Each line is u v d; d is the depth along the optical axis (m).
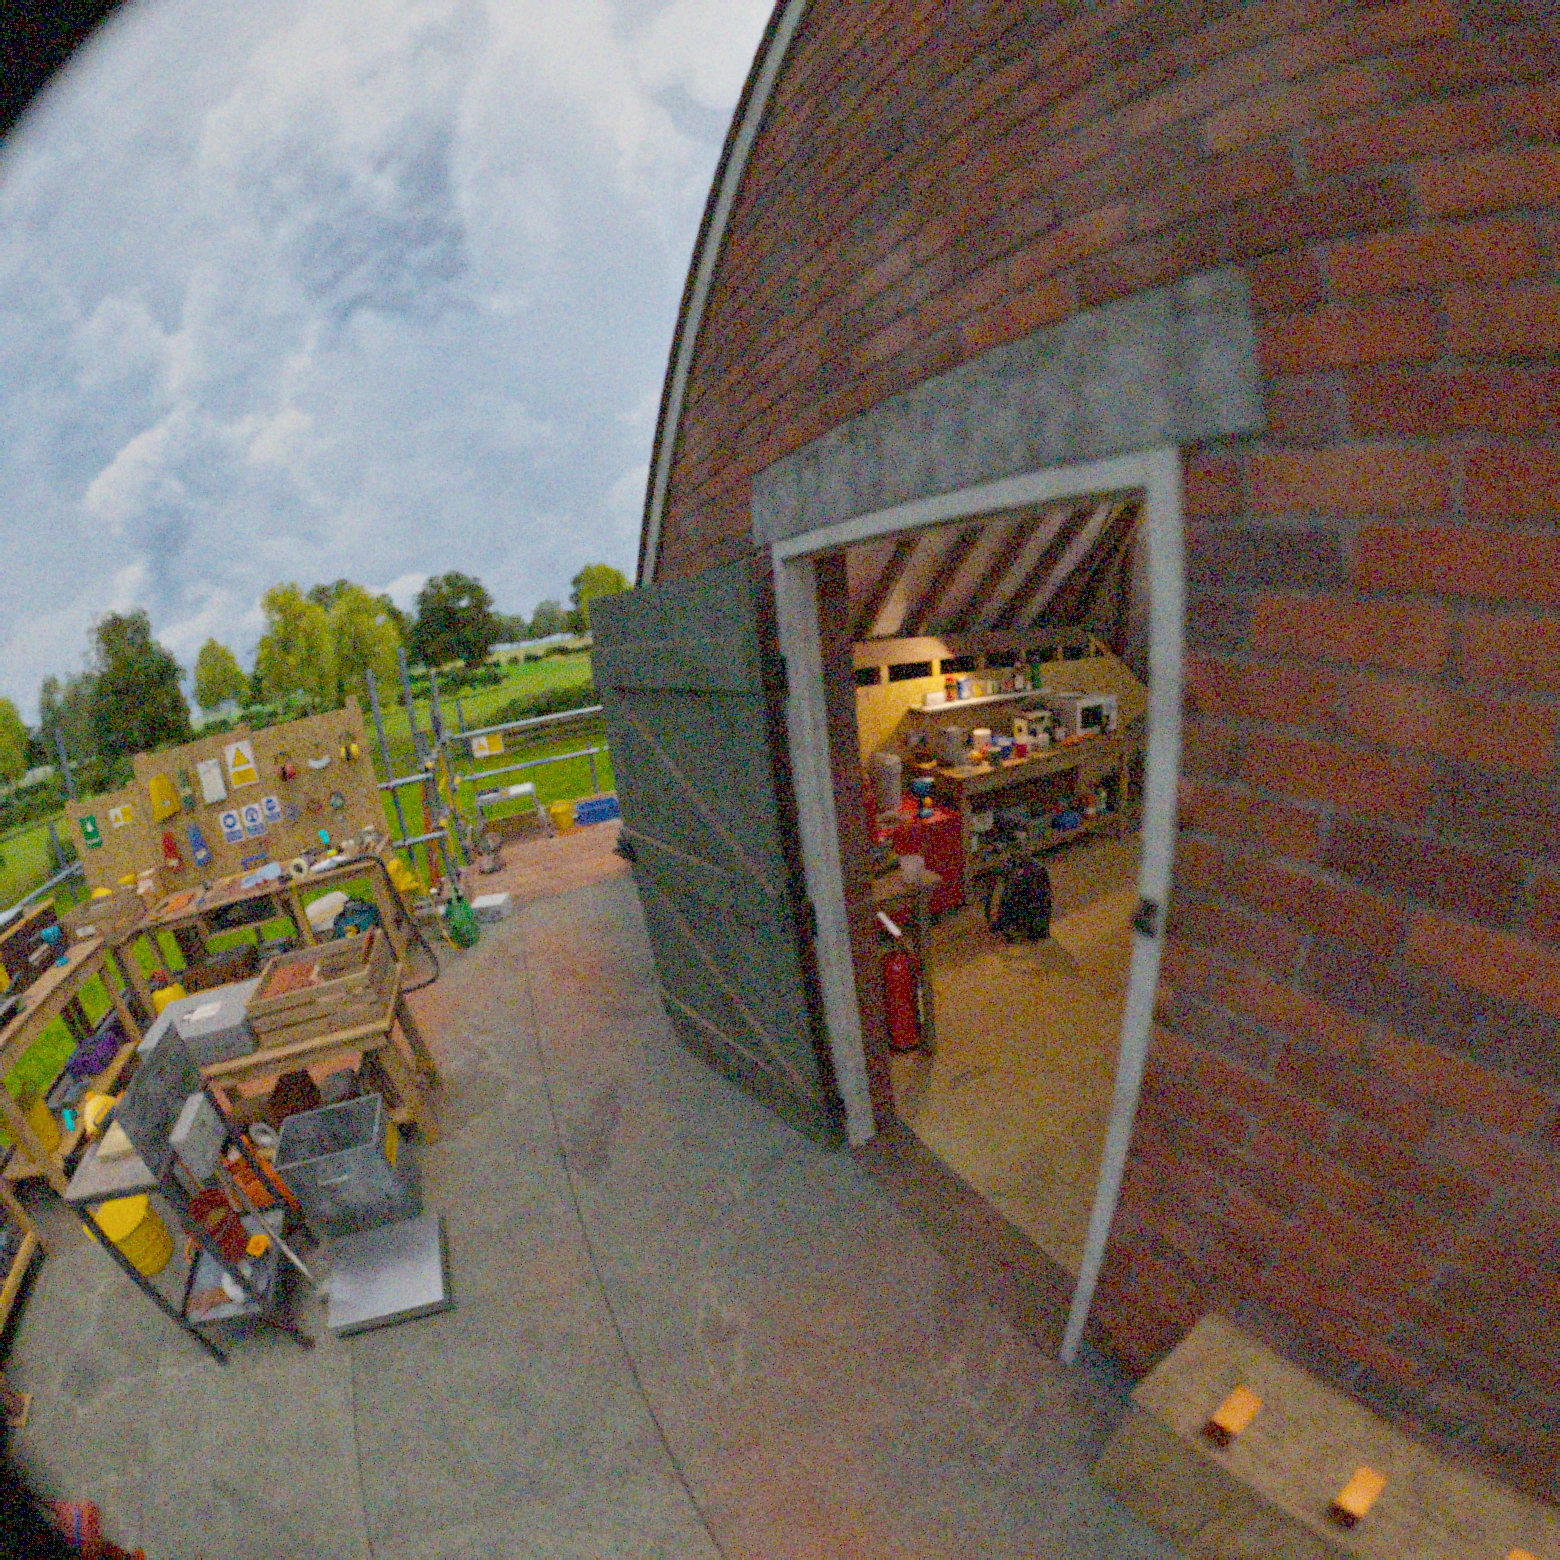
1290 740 0.606
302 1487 0.515
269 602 36.951
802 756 1.657
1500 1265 0.426
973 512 0.916
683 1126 2.188
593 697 25.358
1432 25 0.174
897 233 0.857
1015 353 0.761
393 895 2.966
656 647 1.787
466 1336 1.184
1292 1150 0.677
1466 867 0.469
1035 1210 1.783
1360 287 0.391
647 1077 2.456
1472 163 0.243
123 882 2.026
